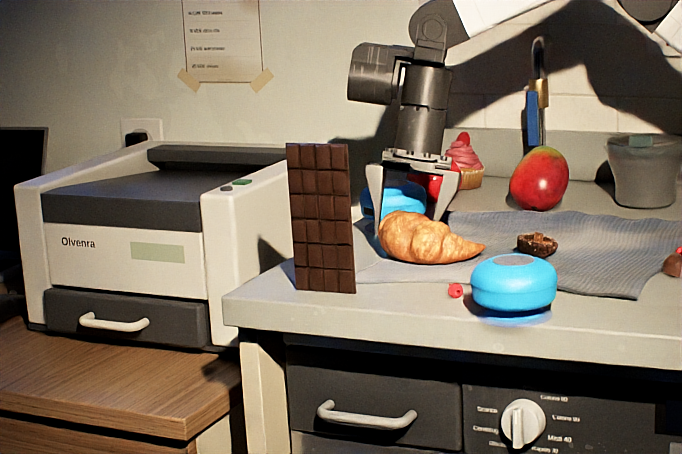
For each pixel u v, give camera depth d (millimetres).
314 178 1351
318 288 1383
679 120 1788
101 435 1569
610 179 1833
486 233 1581
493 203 1744
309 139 2053
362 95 1542
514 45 1868
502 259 1261
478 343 1270
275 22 2029
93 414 1539
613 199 1729
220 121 2117
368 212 1615
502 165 1900
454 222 1634
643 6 1450
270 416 1457
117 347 1742
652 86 1794
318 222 1364
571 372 1310
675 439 1274
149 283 1706
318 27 1999
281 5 2017
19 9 2244
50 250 1768
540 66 1800
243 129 2101
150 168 1995
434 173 1510
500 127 1909
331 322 1338
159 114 2166
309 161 1348
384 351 1399
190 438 1516
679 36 1469
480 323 1264
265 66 2056
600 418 1305
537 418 1318
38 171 2174
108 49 2180
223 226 1633
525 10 1494
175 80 2136
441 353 1369
